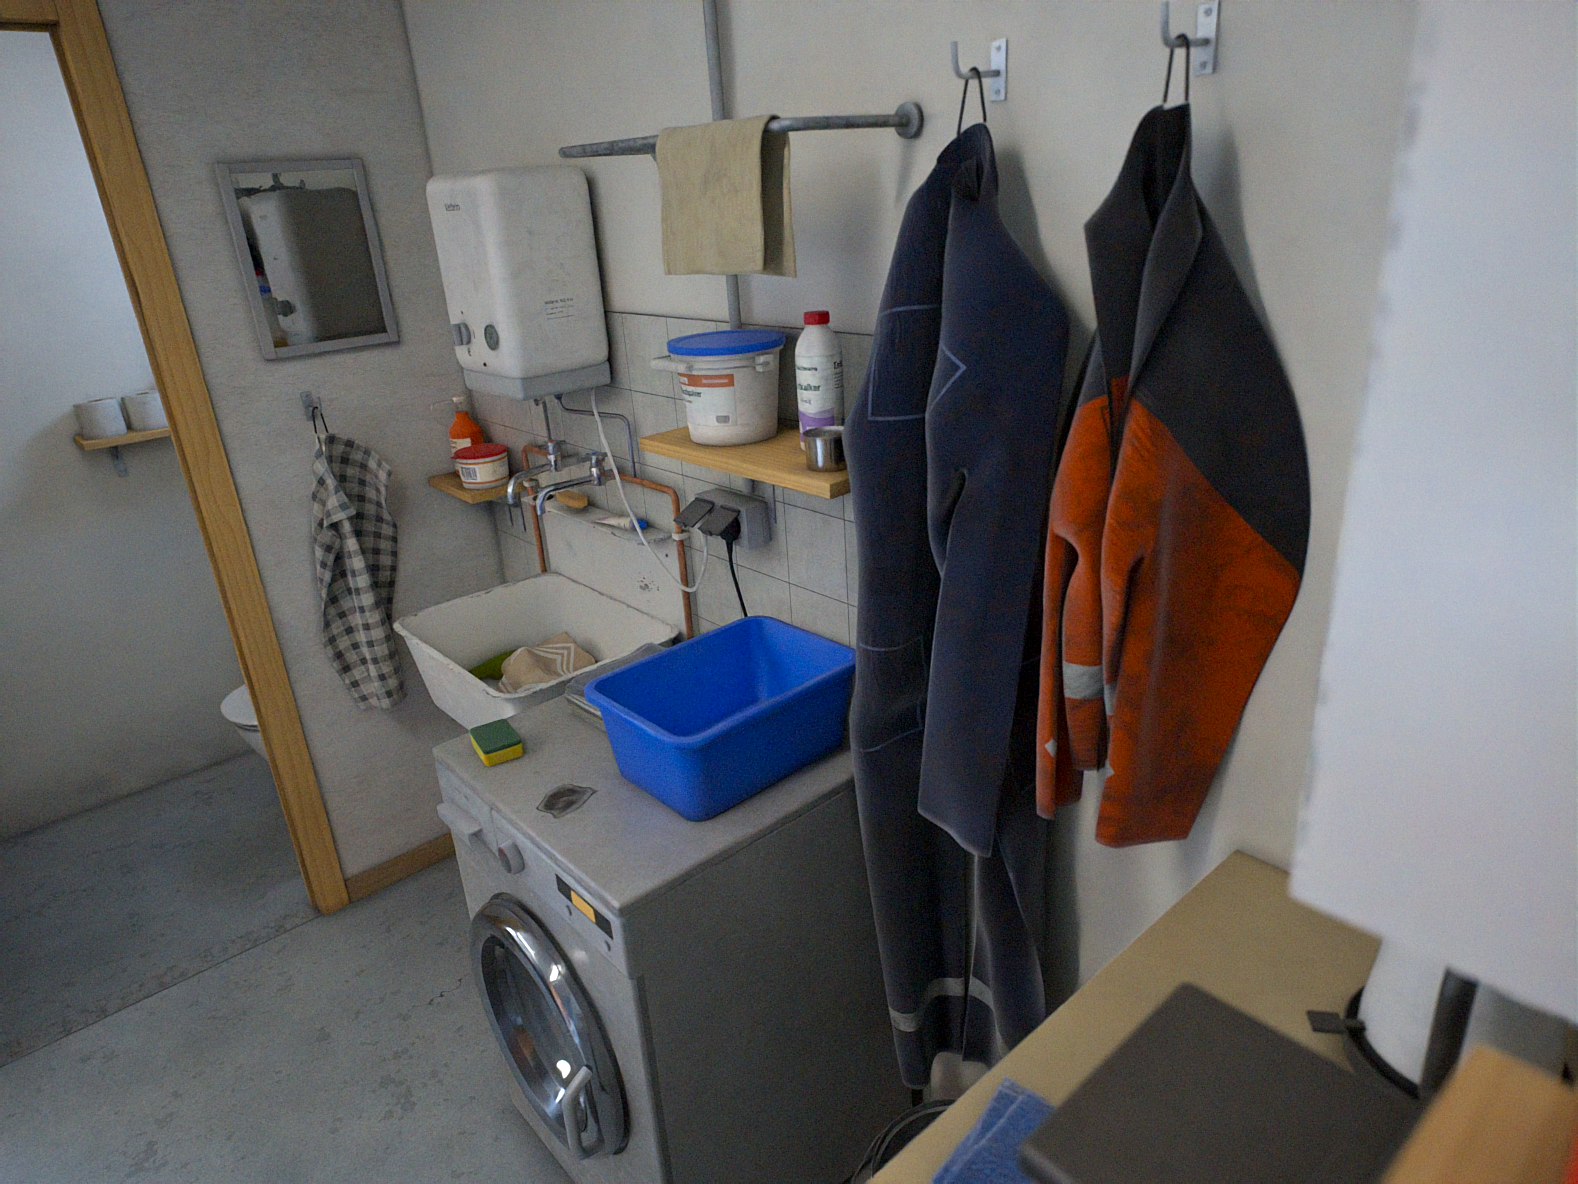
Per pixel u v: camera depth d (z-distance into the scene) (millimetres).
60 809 3221
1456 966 477
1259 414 1099
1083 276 1224
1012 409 1208
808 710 1583
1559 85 358
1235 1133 582
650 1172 1562
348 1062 2234
